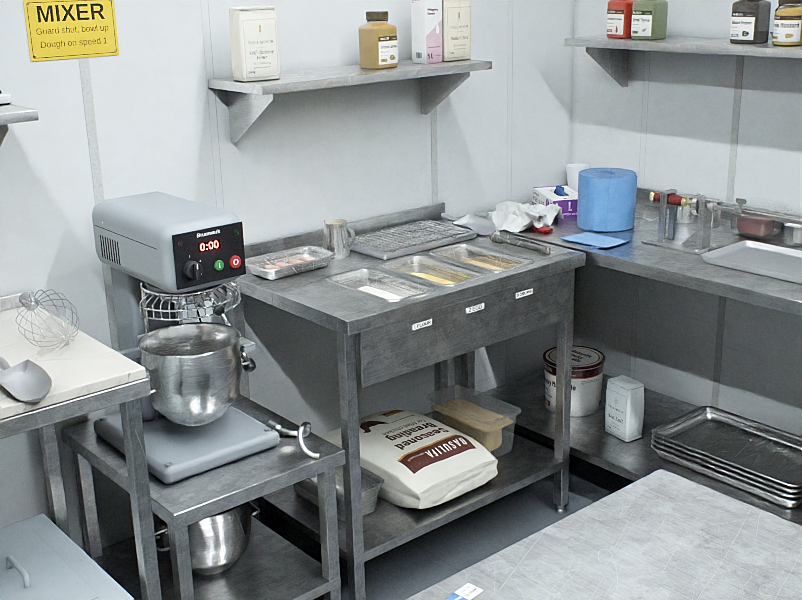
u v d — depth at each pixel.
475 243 3.333
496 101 3.717
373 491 3.068
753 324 3.576
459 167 3.670
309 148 3.236
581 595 1.473
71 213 2.782
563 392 3.330
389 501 3.163
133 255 2.541
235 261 2.518
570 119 3.995
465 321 2.931
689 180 3.649
